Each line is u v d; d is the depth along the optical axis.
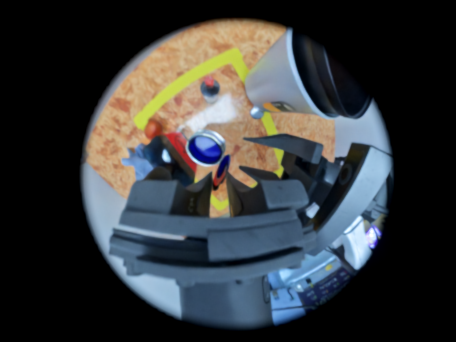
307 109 0.123
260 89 0.171
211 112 0.273
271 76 0.118
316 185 0.097
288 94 0.120
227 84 0.237
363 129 0.233
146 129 0.197
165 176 0.142
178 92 0.219
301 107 0.128
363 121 0.217
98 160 0.221
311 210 0.352
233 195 0.086
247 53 0.190
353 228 0.124
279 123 0.329
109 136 0.205
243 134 0.328
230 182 0.100
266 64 0.113
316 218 0.085
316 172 0.097
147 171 0.277
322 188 0.090
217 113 0.278
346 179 0.054
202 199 0.070
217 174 0.156
